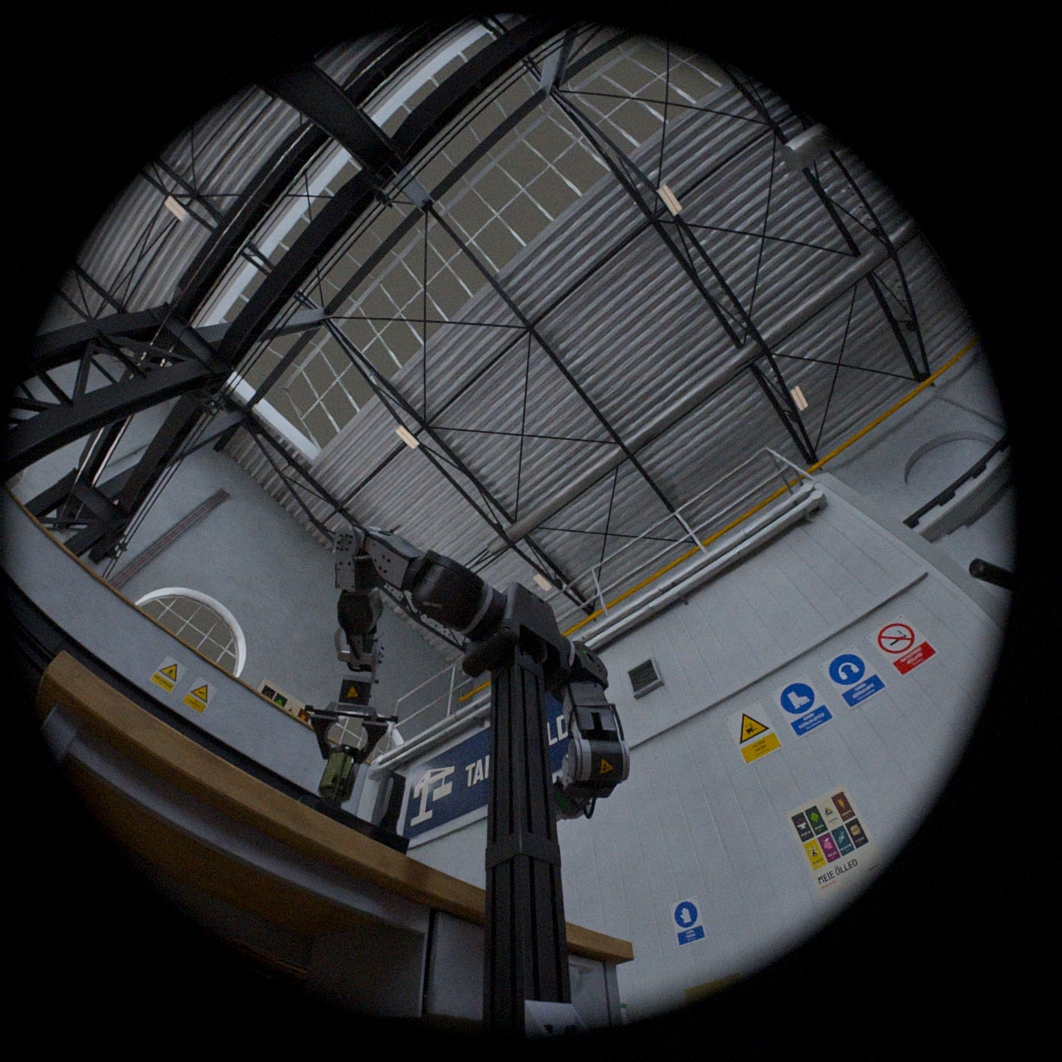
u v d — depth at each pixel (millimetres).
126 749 432
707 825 2817
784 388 9901
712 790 2967
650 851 2950
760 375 10861
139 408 4835
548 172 10568
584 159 10221
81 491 6888
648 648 4325
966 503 7157
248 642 9866
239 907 669
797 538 3936
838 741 2596
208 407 5999
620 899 2832
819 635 3145
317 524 11993
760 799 2699
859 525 3536
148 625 5003
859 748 2473
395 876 567
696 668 3786
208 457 12195
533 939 384
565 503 11505
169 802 444
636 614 4546
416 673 13837
